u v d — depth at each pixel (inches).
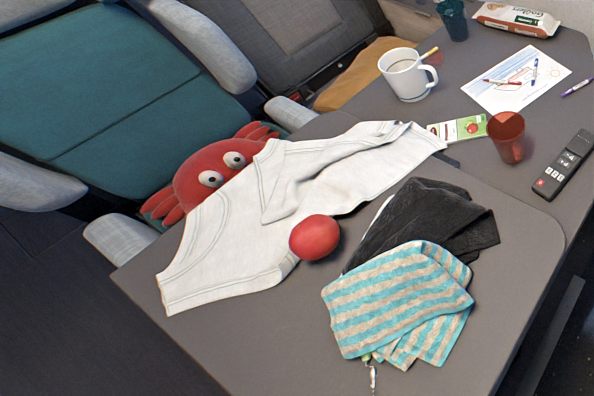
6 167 20.52
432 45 34.46
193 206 26.50
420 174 24.29
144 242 23.92
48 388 39.80
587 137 26.47
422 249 17.79
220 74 29.30
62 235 51.13
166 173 28.77
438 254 18.50
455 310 17.84
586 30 38.51
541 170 25.43
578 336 43.24
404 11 43.95
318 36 40.43
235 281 19.69
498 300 19.23
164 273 19.83
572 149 25.76
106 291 46.34
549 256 20.76
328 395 16.57
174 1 25.21
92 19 23.29
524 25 33.94
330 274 20.05
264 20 35.25
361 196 22.36
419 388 16.76
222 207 22.54
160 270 20.13
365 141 24.56
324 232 19.36
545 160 25.98
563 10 38.04
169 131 28.01
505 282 19.83
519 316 18.74
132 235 24.15
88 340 42.80
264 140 31.10
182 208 26.94
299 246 18.78
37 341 42.69
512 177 25.05
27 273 47.71
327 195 22.55
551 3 38.14
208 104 29.66
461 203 20.83
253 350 17.69
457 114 28.80
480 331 18.28
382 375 17.07
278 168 24.33
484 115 28.40
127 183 26.84
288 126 31.90
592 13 36.51
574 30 36.11
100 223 24.49
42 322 43.99
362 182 23.45
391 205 20.16
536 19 33.54
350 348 16.93
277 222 21.92
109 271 47.95
